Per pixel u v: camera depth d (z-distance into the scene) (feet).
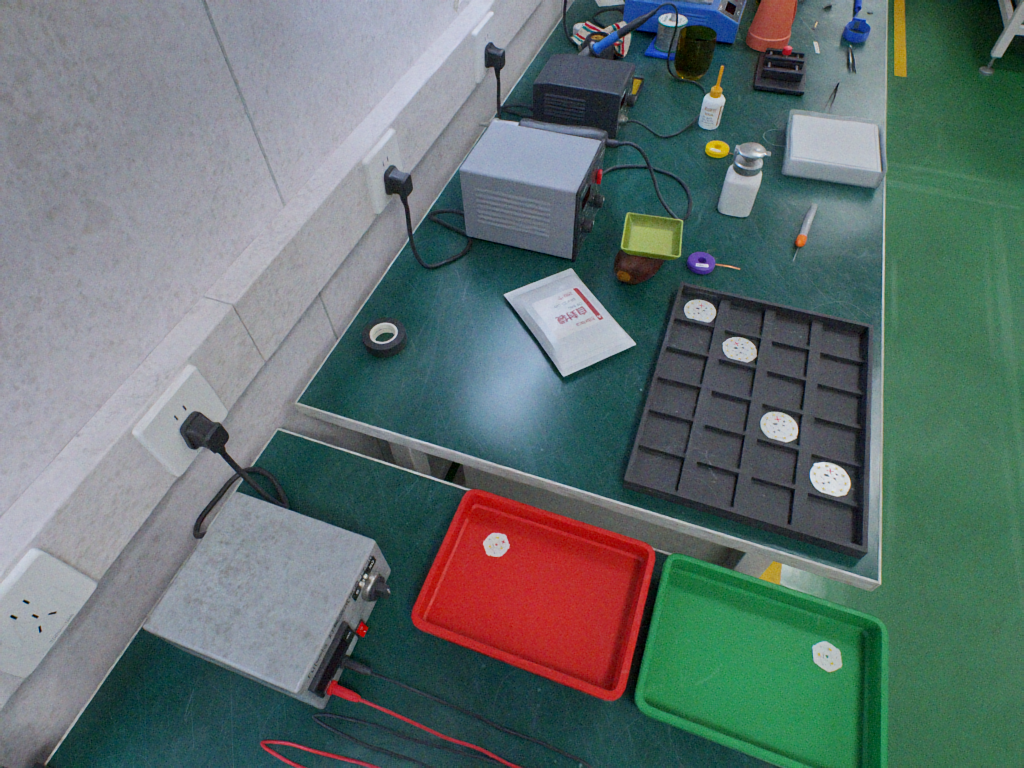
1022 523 4.926
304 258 2.435
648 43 4.678
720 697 1.986
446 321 3.023
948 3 10.453
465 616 2.153
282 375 2.726
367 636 2.148
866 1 5.031
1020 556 4.767
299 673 1.791
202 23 1.859
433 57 3.126
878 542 2.313
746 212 3.407
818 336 2.877
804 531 2.276
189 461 2.077
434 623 2.141
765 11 4.395
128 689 2.062
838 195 3.546
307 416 3.014
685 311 3.014
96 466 1.756
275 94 2.230
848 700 1.974
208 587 1.947
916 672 4.293
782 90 4.188
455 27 3.320
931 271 6.639
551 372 2.823
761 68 4.350
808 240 3.322
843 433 2.588
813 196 3.545
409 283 3.186
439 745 1.941
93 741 1.973
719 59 4.511
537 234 3.171
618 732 1.959
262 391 2.619
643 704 1.896
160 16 1.723
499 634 2.115
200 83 1.909
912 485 5.142
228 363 2.173
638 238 3.047
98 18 1.563
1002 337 6.073
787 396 2.705
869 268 3.185
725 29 4.538
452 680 2.059
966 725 4.096
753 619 2.128
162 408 1.900
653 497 2.441
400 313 3.061
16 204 1.494
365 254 3.136
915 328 6.164
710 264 3.169
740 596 2.176
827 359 2.823
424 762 1.921
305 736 1.969
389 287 3.171
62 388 1.737
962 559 4.762
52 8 1.456
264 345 2.339
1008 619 4.491
